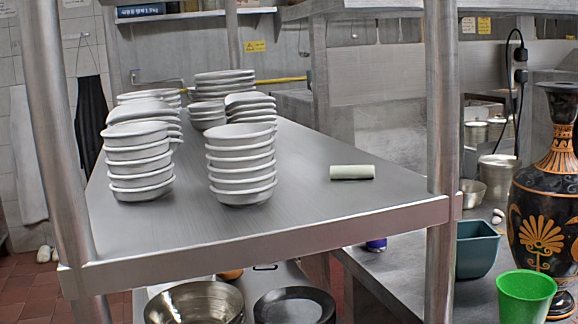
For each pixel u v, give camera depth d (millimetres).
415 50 1135
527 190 621
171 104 1150
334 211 502
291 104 1293
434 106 505
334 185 594
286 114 1352
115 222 511
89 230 412
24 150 2949
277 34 3364
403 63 1131
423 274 844
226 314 916
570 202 578
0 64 2839
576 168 607
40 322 2217
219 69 3357
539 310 548
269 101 827
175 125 758
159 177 573
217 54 3329
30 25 349
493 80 1236
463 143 1341
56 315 2288
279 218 493
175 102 1168
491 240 769
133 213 538
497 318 679
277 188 598
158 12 2916
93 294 412
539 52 1276
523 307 551
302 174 654
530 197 615
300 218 489
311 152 782
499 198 1176
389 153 1265
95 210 557
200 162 769
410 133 1274
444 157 513
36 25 350
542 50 1278
